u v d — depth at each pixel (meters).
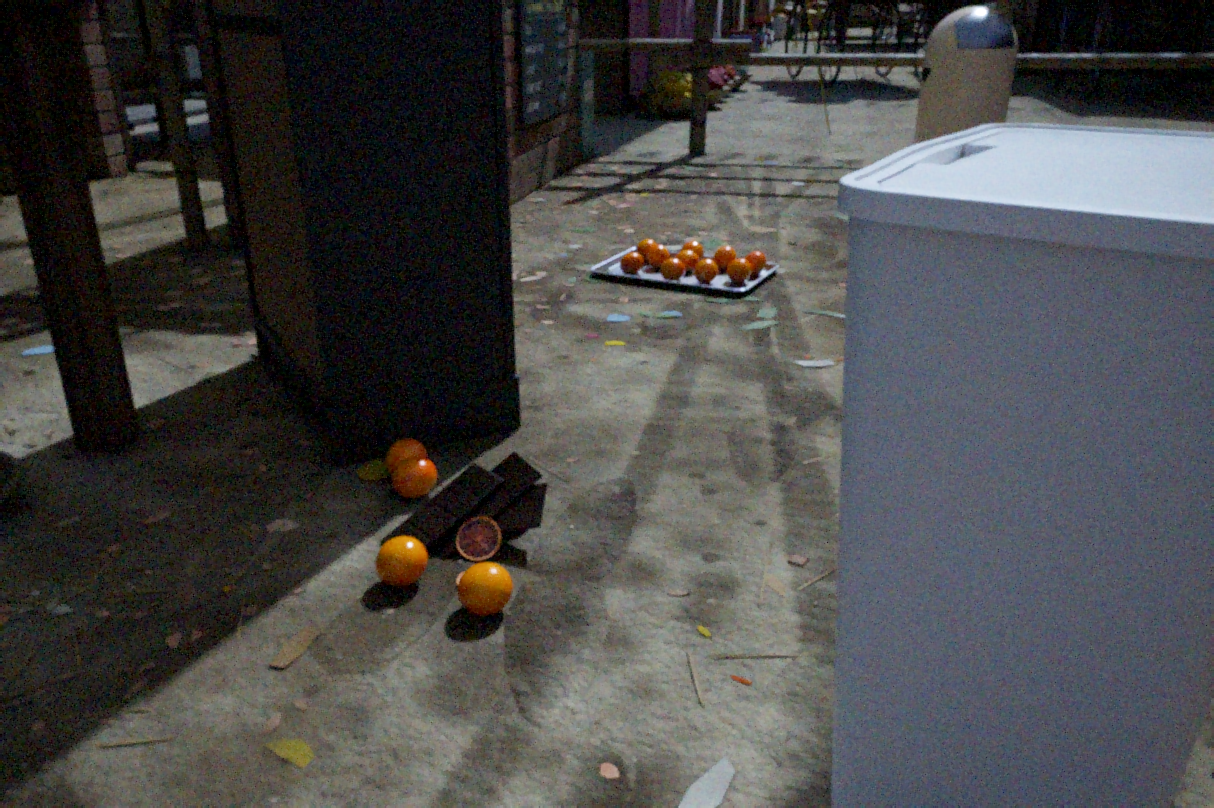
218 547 1.300
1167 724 0.627
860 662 0.747
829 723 0.981
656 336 2.107
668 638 1.112
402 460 1.446
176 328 2.170
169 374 1.903
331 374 1.464
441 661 1.074
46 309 1.491
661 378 1.877
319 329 1.431
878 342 0.640
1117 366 0.561
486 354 1.581
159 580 1.228
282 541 1.314
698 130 4.524
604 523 1.355
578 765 0.927
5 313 2.273
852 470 0.691
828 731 0.970
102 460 1.548
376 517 1.374
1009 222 0.558
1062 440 0.595
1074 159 0.724
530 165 3.638
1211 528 0.565
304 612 1.163
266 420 1.694
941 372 0.623
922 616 0.699
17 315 2.259
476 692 1.026
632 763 0.930
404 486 1.395
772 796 0.891
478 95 1.428
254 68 1.523
